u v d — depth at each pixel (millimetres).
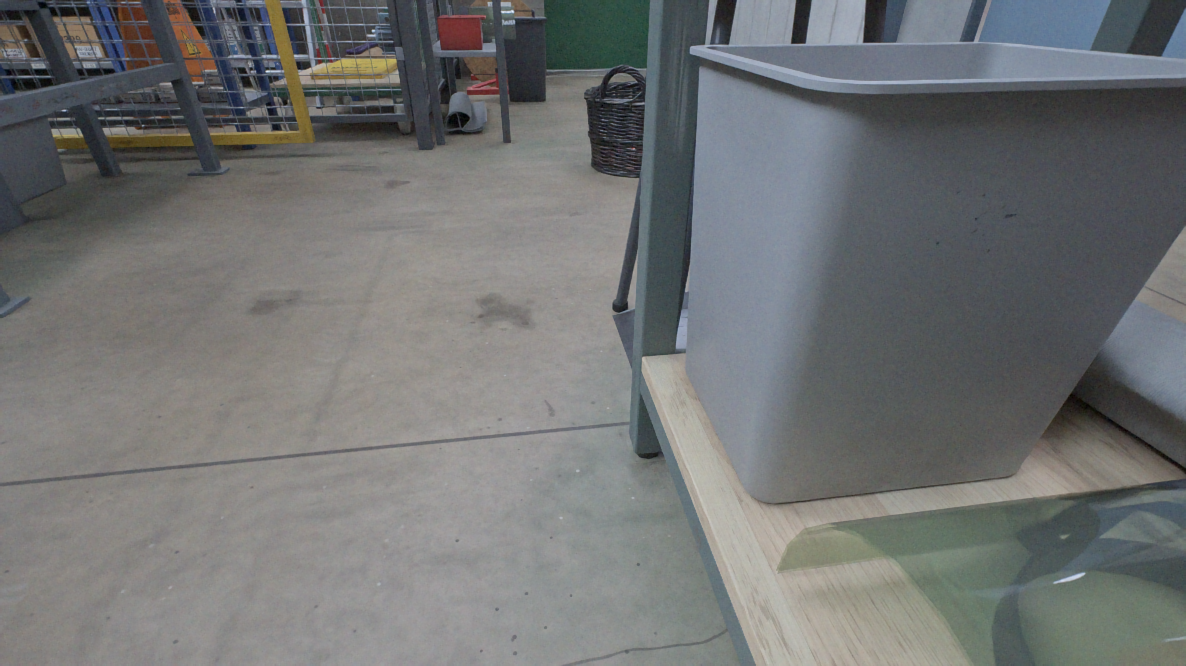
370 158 1972
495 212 1488
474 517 619
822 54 452
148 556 575
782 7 2542
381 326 974
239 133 1914
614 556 576
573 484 661
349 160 1947
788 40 2511
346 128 2410
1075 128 285
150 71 1500
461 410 778
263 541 591
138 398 799
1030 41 1723
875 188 287
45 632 507
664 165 500
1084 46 1549
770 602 360
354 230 1370
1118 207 317
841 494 431
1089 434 500
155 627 511
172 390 815
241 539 593
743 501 432
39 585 547
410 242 1305
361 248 1273
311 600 534
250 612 523
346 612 523
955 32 1935
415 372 856
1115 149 295
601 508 630
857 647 336
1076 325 365
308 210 1495
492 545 587
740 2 2973
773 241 337
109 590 543
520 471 678
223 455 701
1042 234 319
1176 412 405
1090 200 311
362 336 945
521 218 1449
